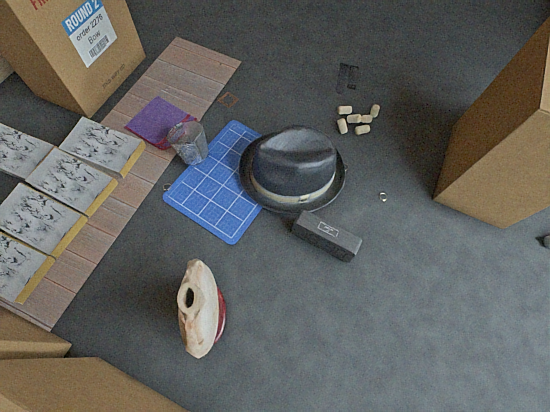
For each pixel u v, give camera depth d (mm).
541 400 638
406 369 648
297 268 721
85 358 570
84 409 374
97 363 580
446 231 779
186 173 802
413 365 651
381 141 880
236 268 714
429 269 737
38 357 549
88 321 653
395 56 1021
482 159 637
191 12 1055
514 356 669
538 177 615
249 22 1050
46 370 426
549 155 566
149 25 1019
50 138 827
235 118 885
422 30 1080
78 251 708
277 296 693
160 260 712
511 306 712
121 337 644
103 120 856
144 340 644
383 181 827
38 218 704
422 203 807
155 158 816
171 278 697
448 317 695
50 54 683
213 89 921
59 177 748
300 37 1033
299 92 937
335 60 999
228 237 739
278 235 751
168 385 614
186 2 1074
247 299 687
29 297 663
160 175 798
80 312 659
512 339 683
